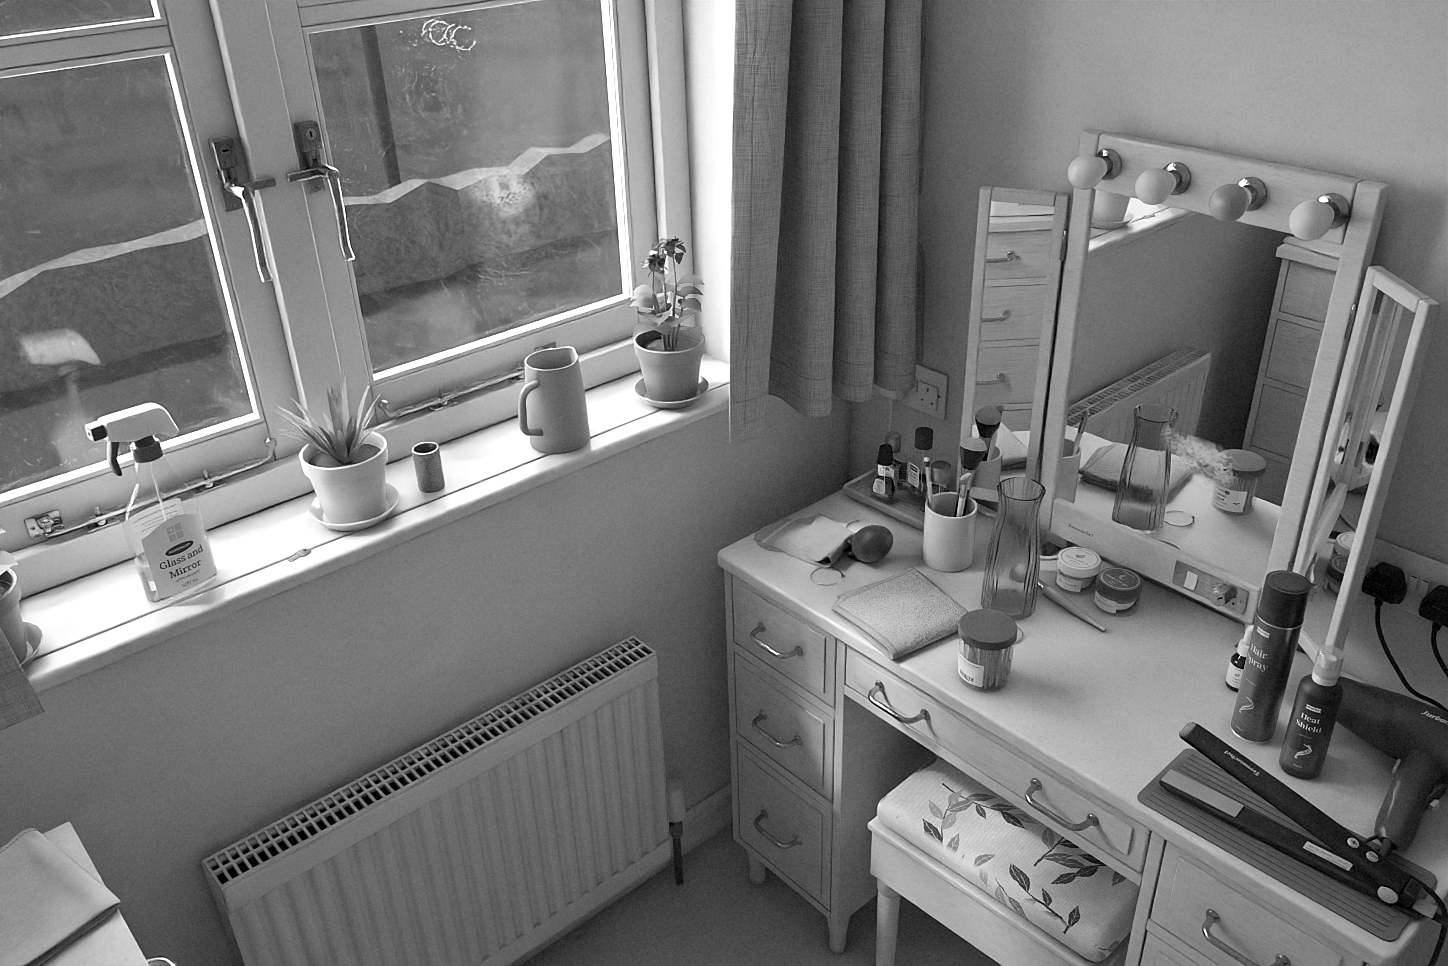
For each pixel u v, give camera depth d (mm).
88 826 1532
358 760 1783
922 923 2235
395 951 1838
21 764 1445
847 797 1962
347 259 1591
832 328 1837
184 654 1534
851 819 1997
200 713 1580
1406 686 1570
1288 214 1445
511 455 1808
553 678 1940
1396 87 1364
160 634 1454
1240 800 1442
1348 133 1420
